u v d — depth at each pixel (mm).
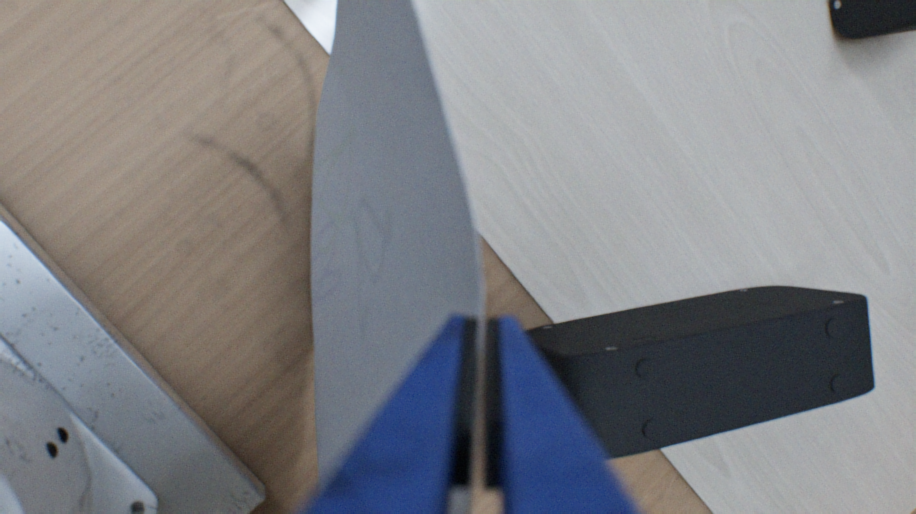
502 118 324
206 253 295
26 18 269
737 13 354
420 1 308
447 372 73
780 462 385
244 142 295
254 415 306
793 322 287
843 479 399
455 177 105
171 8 283
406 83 130
